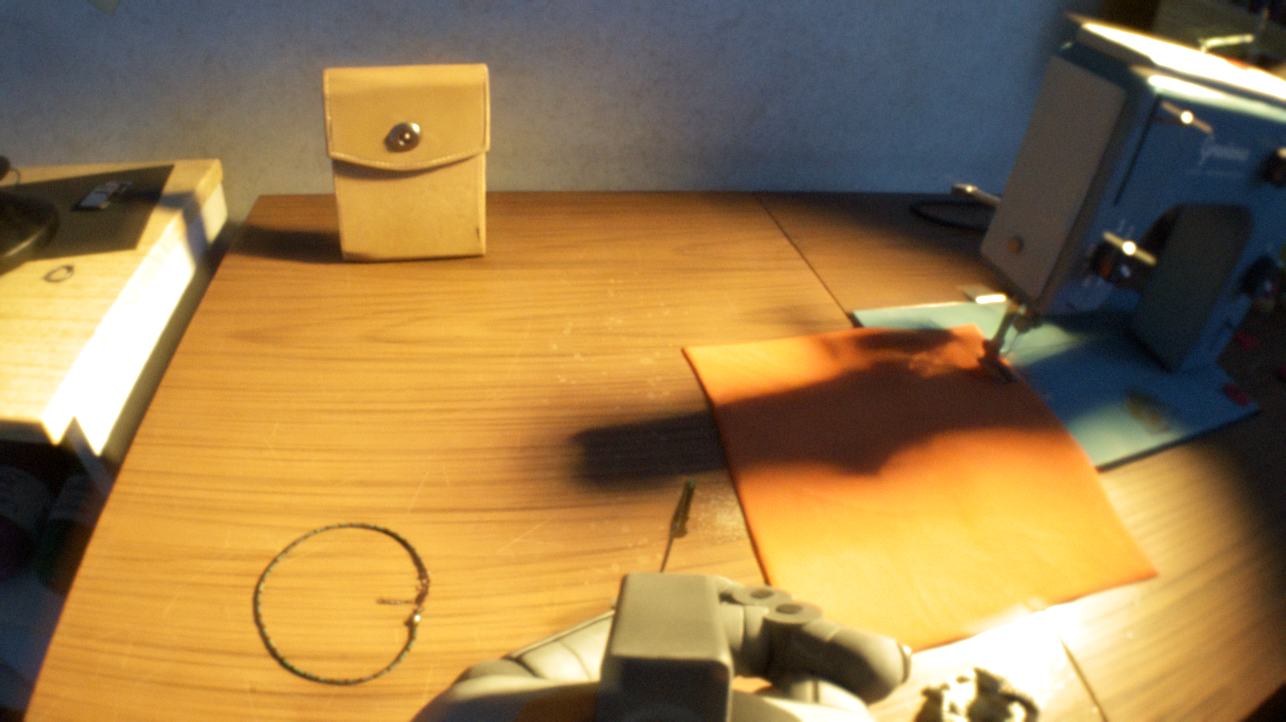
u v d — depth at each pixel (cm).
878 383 40.8
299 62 56.0
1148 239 41.9
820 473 34.4
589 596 28.1
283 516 30.9
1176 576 25.2
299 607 26.6
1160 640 22.2
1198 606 23.1
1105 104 26.7
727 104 62.1
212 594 26.5
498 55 57.6
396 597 27.6
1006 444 35.0
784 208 62.7
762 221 60.2
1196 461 32.3
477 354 42.8
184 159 59.6
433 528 31.1
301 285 48.4
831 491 33.3
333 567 28.6
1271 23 52.1
